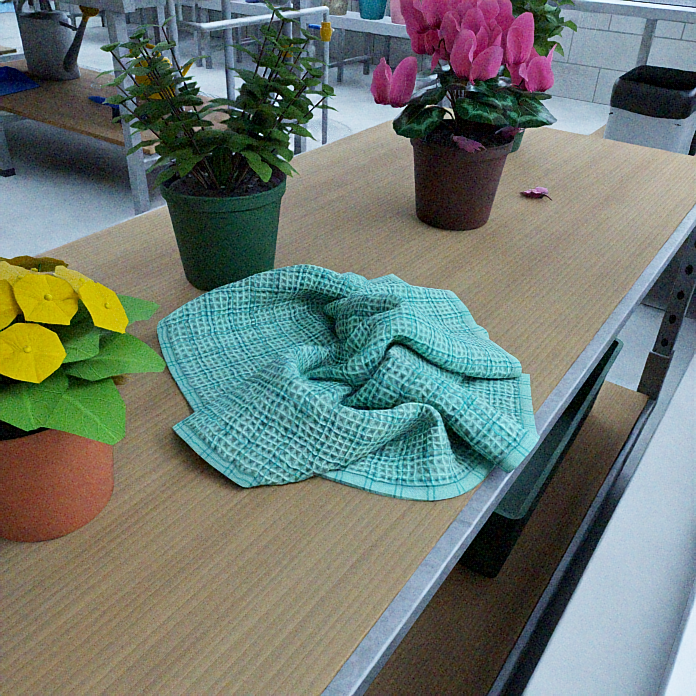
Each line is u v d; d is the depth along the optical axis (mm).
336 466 450
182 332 573
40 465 367
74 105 2772
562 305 668
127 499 436
